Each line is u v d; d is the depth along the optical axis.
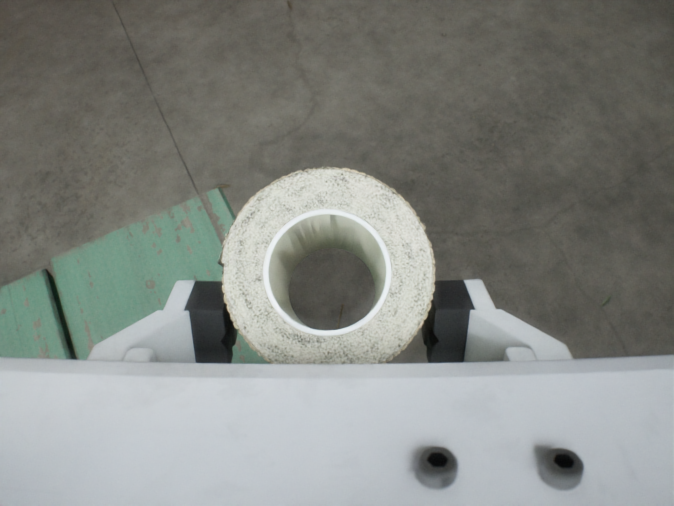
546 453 0.081
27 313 0.441
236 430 0.090
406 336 0.131
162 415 0.093
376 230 0.136
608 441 0.086
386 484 0.080
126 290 0.449
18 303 0.446
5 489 0.078
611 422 0.090
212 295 0.145
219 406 0.095
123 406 0.094
